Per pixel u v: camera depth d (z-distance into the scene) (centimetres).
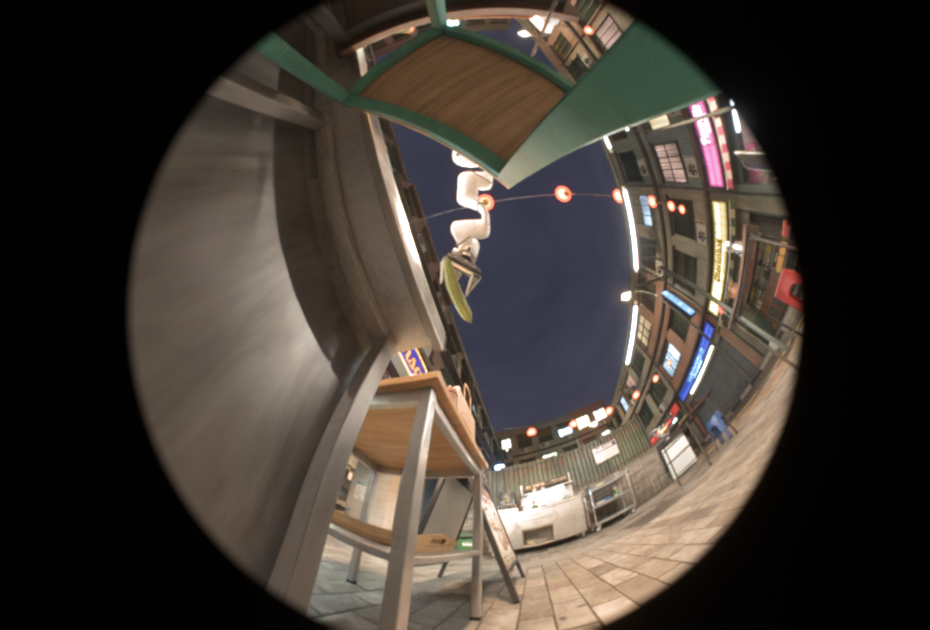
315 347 31.4
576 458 288.3
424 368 513.5
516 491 271.7
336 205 35.7
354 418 28.2
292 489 11.5
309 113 16.1
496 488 291.5
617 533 44.9
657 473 132.3
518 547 119.0
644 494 115.5
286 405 19.9
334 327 38.7
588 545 51.8
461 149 26.9
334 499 14.1
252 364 15.4
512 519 173.6
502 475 312.8
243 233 14.2
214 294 9.2
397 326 50.6
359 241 42.2
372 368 38.7
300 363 26.4
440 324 52.8
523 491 255.2
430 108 23.9
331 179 32.7
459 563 79.8
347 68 14.8
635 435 251.4
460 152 28.9
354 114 26.5
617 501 142.2
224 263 10.9
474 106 23.7
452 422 53.9
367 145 29.7
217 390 7.3
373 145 29.8
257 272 18.6
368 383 35.8
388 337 48.9
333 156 31.2
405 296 47.4
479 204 75.3
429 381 47.6
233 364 11.6
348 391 32.5
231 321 12.5
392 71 16.6
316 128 23.4
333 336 37.7
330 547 32.7
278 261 23.9
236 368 12.0
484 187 80.8
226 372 9.8
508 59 14.9
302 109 13.3
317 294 34.9
